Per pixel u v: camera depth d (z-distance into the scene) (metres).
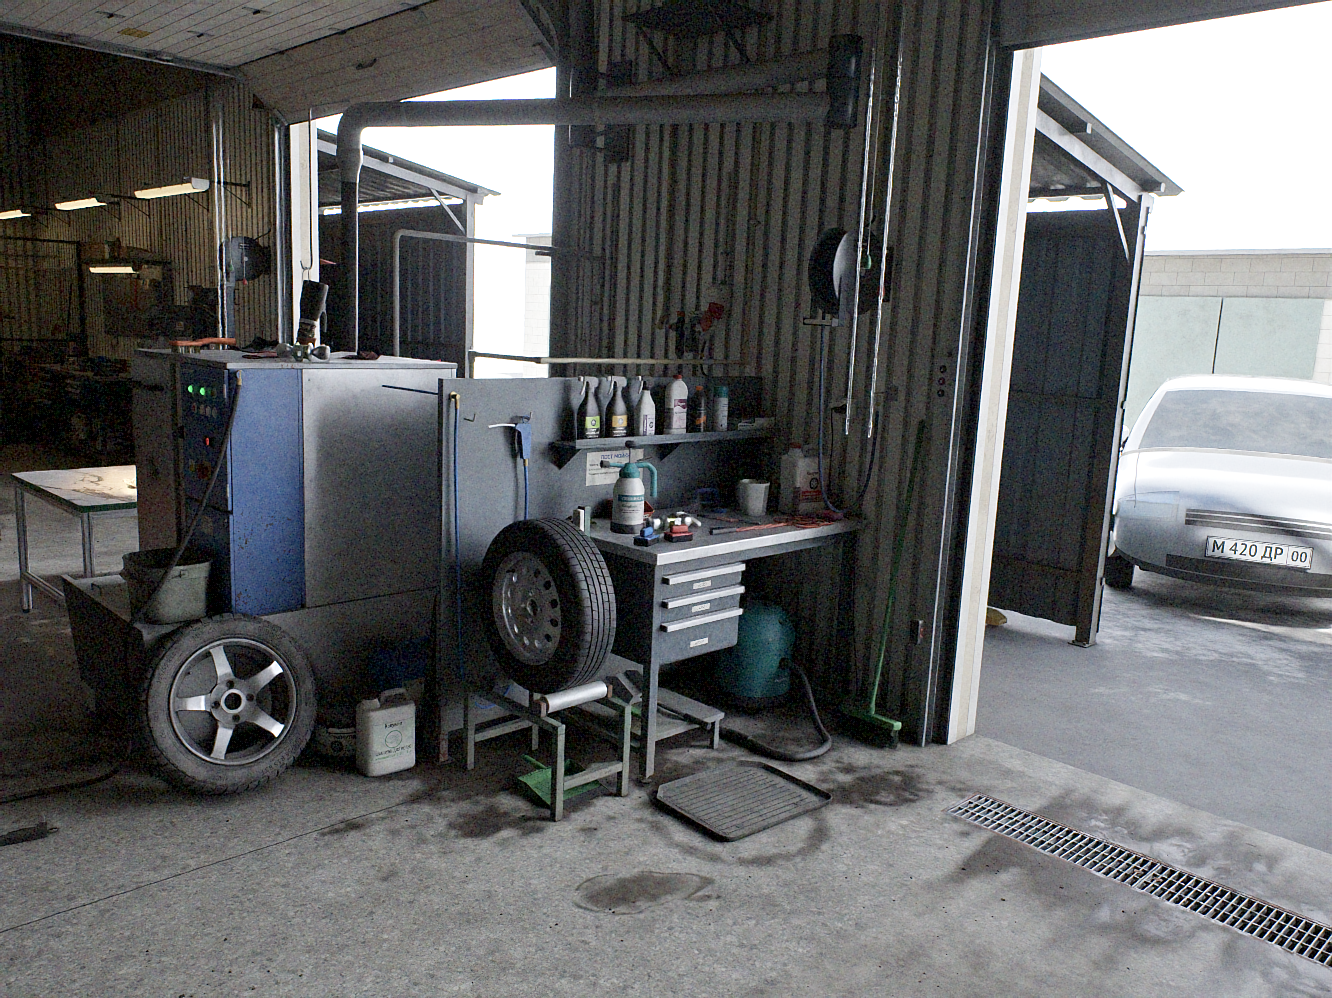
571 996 2.565
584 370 5.644
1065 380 5.751
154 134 9.747
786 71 4.164
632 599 3.729
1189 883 3.237
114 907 2.852
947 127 3.995
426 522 4.181
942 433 4.129
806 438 4.629
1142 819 3.654
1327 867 3.374
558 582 3.402
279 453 3.715
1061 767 4.065
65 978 2.547
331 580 3.932
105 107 10.651
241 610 3.708
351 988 2.558
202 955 2.660
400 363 3.988
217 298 8.162
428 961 2.678
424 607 4.236
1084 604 5.691
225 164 8.693
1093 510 5.609
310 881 3.024
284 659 3.613
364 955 2.690
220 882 2.997
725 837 3.352
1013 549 6.062
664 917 2.923
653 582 3.617
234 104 8.475
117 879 2.989
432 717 3.959
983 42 3.751
